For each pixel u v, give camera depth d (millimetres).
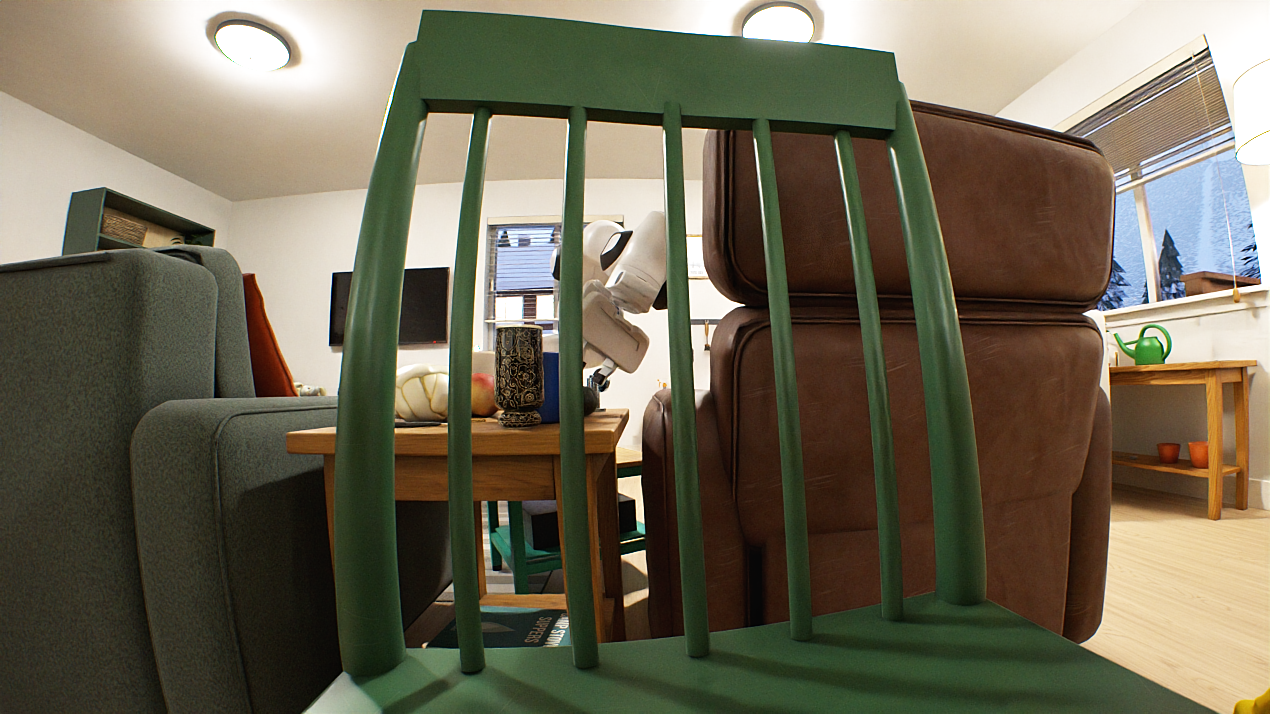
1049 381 617
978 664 203
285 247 3416
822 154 505
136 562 353
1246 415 1374
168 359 414
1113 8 1720
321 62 1972
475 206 267
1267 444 1327
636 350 832
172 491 354
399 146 250
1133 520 1484
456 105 277
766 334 565
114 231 2038
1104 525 699
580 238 278
